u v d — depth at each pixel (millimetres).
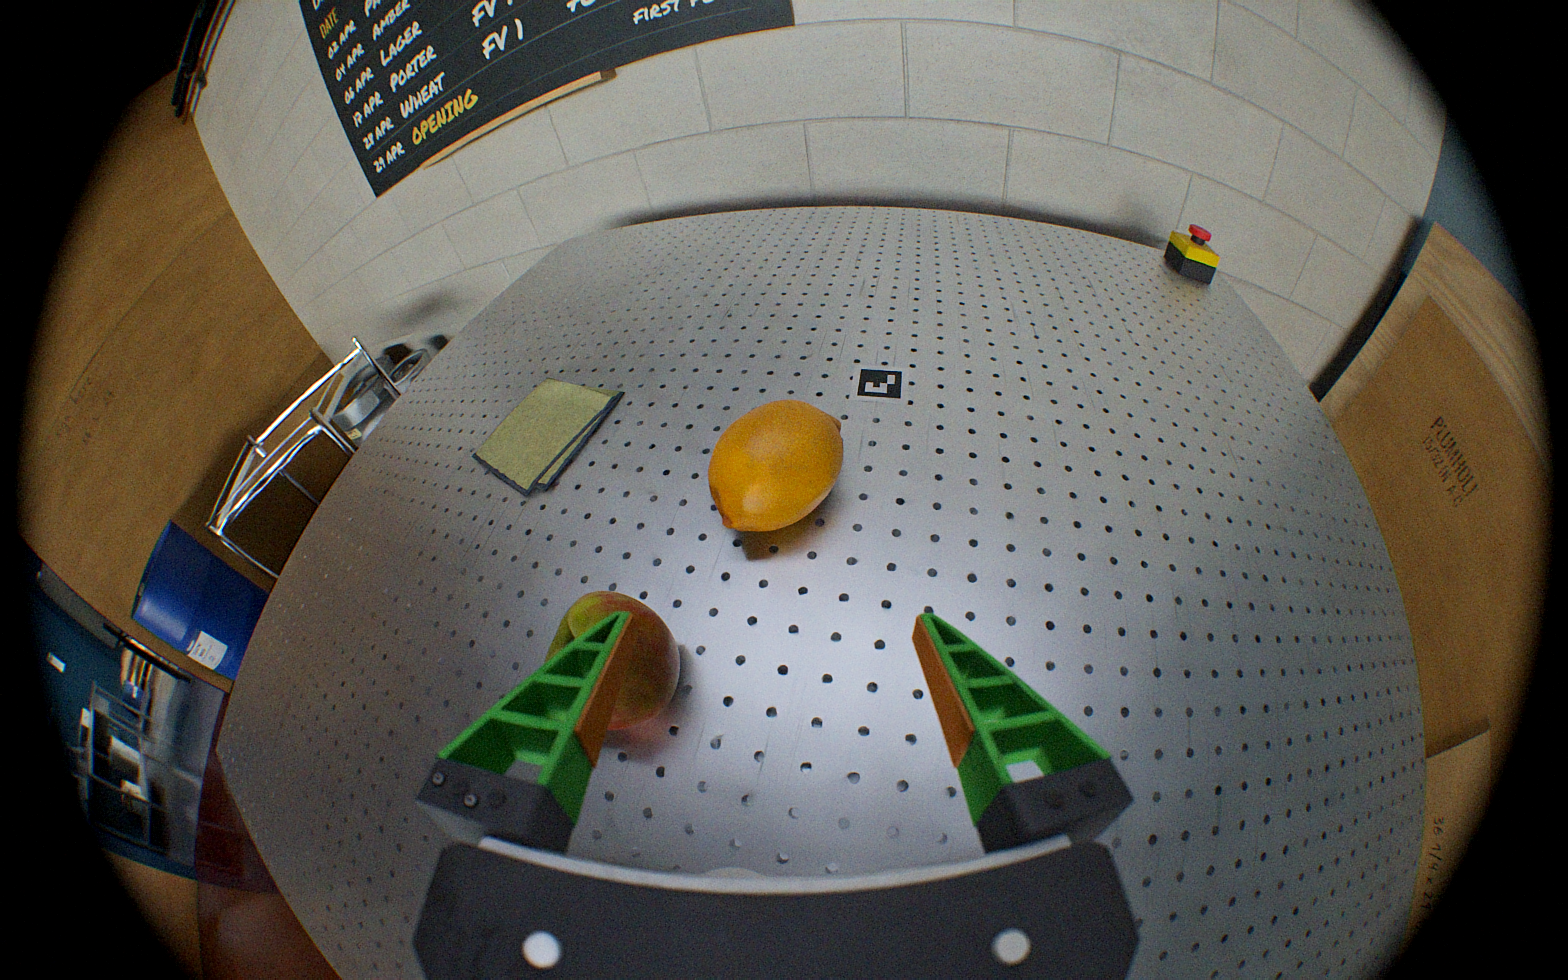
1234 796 131
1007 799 66
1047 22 374
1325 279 430
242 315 1098
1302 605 177
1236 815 123
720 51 566
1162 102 396
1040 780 68
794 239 576
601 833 185
